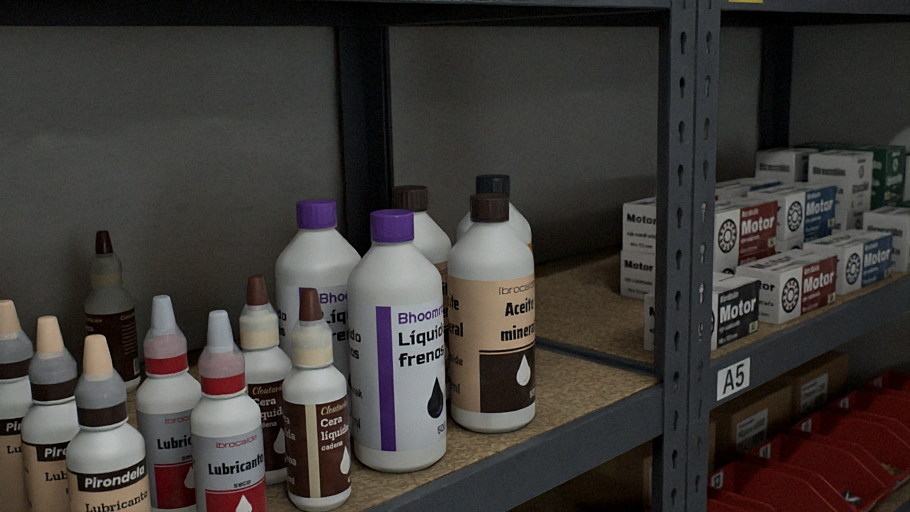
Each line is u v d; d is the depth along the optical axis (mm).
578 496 1434
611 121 1570
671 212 875
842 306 1174
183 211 1057
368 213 1216
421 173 1295
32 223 946
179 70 1034
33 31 925
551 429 816
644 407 888
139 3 962
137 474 568
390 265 709
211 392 606
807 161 1455
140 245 1027
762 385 1623
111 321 903
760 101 1894
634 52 1591
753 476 1375
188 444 654
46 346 601
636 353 1009
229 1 1031
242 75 1088
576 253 1548
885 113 1781
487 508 751
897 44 1748
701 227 913
